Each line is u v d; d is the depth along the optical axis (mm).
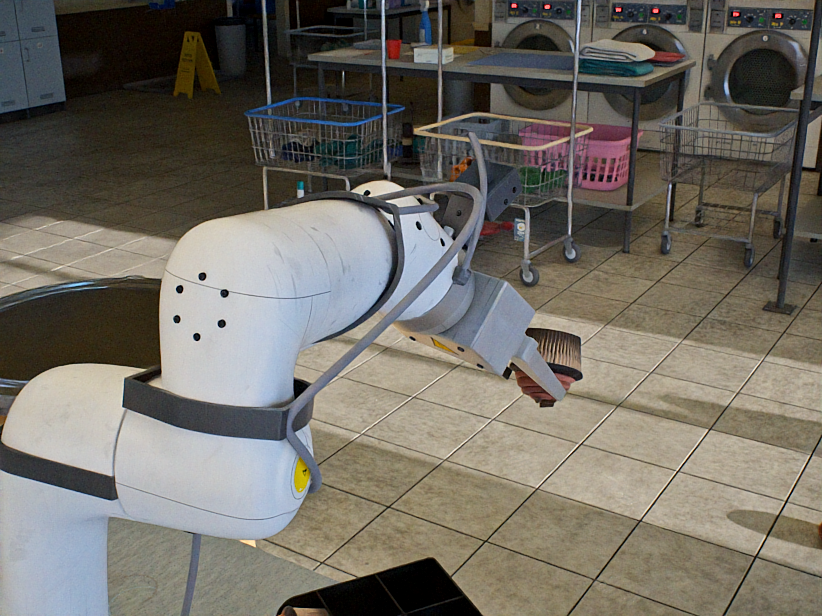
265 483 497
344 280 557
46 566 554
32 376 1707
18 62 8572
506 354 779
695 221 5479
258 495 496
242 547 1227
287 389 513
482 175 722
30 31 8612
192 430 491
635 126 4899
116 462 512
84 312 1978
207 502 499
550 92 7453
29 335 1874
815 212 4882
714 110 6868
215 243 492
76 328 1902
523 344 792
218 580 1167
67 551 561
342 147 5241
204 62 9693
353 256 574
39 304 2022
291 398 521
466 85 7967
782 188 5190
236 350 484
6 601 553
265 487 498
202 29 10975
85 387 533
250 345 485
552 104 7467
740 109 6737
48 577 556
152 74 10497
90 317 1953
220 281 485
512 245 4787
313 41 12128
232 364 485
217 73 10999
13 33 8481
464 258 727
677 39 6846
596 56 4932
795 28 6418
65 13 9460
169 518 515
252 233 497
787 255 4296
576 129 5643
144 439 508
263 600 1132
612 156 5201
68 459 521
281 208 571
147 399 504
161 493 506
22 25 8536
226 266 486
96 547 584
